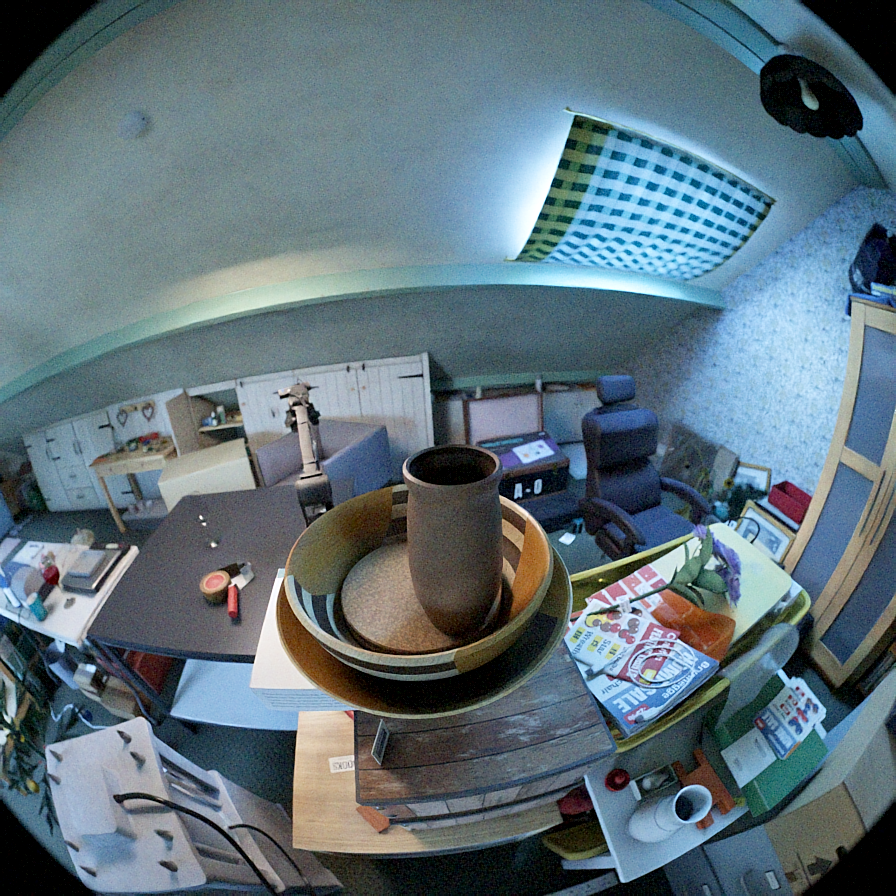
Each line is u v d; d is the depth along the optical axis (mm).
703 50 347
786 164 684
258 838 423
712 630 521
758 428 1849
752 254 1458
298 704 368
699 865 257
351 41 472
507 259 1664
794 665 976
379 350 2635
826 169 554
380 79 635
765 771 281
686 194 1033
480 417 2971
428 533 294
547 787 351
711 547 580
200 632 777
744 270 1651
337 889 447
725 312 1974
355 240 1407
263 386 2652
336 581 452
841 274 903
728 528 735
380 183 1095
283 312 1866
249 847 363
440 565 300
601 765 492
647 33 373
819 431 1319
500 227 1440
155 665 1163
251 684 346
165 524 1281
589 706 371
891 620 460
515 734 349
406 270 1662
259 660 385
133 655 1252
